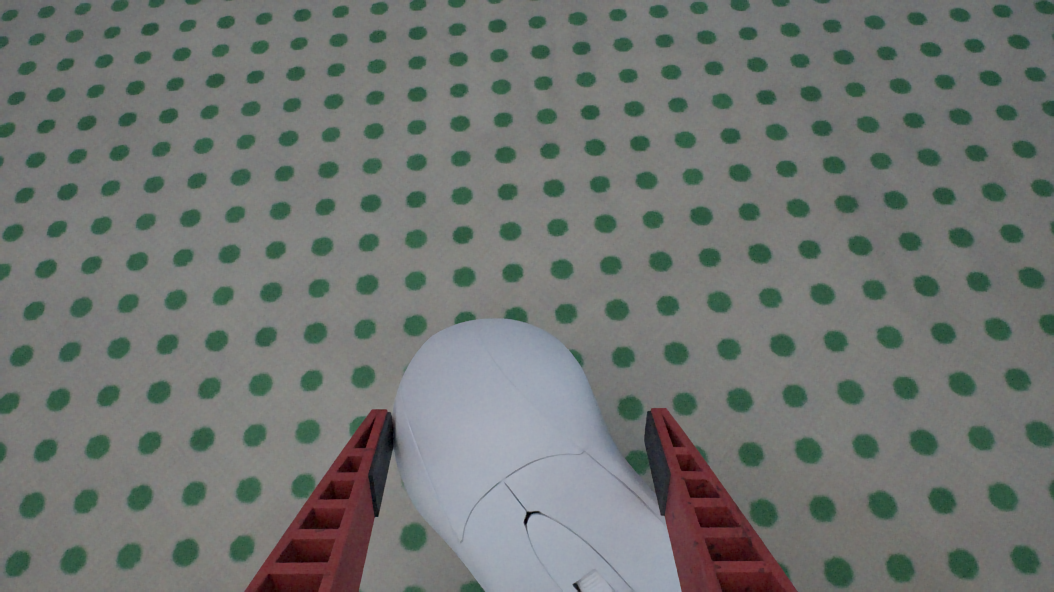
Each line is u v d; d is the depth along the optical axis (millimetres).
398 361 298
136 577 265
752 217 319
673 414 280
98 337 312
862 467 267
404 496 272
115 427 292
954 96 342
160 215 340
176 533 271
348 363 299
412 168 343
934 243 307
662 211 323
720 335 294
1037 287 295
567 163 339
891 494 261
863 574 250
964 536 254
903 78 349
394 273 317
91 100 376
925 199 317
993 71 348
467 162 342
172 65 384
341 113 362
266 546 267
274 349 304
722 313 298
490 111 356
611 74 362
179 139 360
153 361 305
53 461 287
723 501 146
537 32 379
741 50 364
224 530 271
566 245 318
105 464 285
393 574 260
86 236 337
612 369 290
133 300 319
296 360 301
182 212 340
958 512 257
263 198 340
